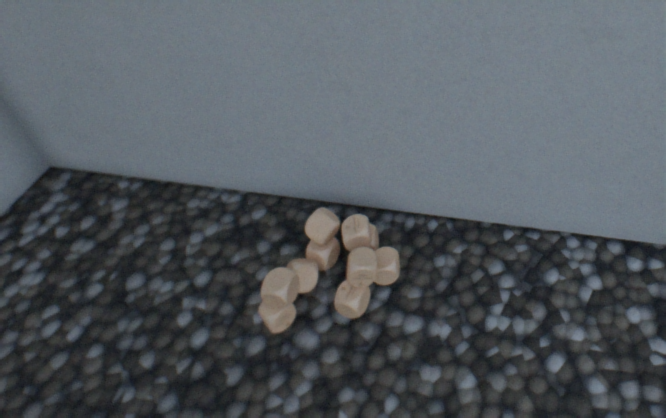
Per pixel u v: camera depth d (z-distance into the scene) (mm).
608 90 581
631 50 549
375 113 653
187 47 640
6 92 738
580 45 555
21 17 654
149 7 614
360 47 600
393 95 632
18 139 771
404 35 582
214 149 738
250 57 633
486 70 591
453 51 583
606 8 526
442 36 575
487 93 609
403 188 723
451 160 679
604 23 536
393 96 633
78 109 734
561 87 588
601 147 628
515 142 645
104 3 621
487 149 658
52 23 652
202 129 718
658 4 515
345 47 603
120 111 723
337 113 663
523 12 543
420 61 598
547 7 536
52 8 638
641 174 642
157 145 752
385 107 645
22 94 735
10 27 666
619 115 598
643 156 626
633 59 554
